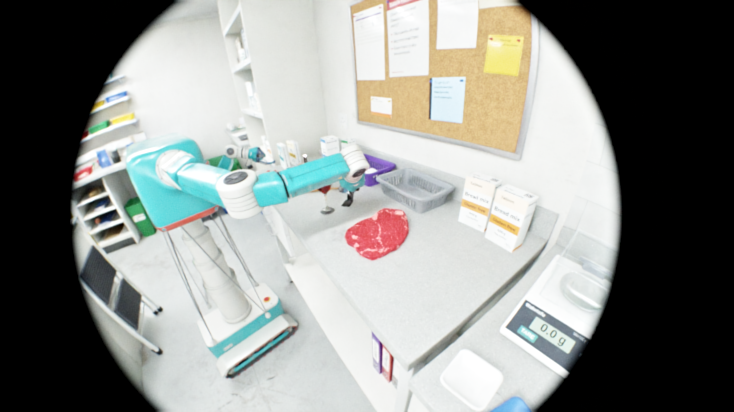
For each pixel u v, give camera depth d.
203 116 2.846
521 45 0.531
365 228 0.766
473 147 0.771
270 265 2.035
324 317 1.327
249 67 1.678
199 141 2.940
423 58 0.805
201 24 2.393
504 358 0.396
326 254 0.701
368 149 1.283
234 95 2.937
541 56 0.510
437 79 0.792
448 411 0.338
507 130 0.660
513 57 0.563
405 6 0.772
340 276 0.620
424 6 0.713
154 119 2.562
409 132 0.994
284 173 0.543
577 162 0.534
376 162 1.263
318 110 1.552
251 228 2.576
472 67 0.675
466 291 0.540
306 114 1.521
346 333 1.231
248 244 2.326
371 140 1.266
